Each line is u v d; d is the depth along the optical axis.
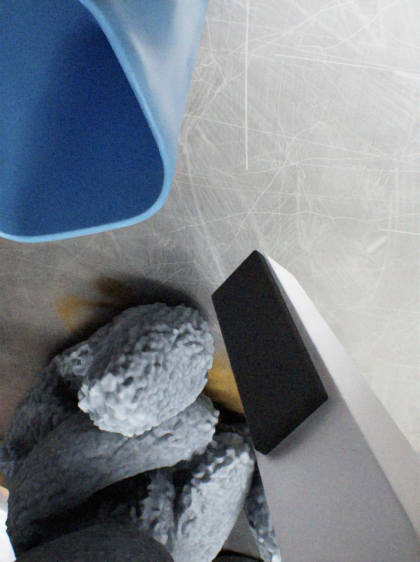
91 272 0.329
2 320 0.371
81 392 0.299
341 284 0.299
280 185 0.270
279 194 0.273
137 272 0.322
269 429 0.072
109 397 0.284
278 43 0.230
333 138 0.250
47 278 0.339
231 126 0.256
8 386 0.416
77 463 0.323
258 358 0.081
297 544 0.063
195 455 0.348
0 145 0.189
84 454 0.323
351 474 0.062
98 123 0.208
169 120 0.154
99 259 0.322
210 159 0.269
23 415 0.374
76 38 0.225
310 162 0.260
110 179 0.183
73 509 0.339
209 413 0.344
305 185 0.267
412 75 0.227
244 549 0.497
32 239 0.178
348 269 0.292
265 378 0.077
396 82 0.230
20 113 0.198
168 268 0.316
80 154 0.199
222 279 0.313
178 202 0.287
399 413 0.351
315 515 0.063
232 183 0.274
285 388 0.073
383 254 0.282
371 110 0.239
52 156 0.198
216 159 0.268
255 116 0.251
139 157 0.185
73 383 0.360
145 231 0.303
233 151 0.264
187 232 0.298
